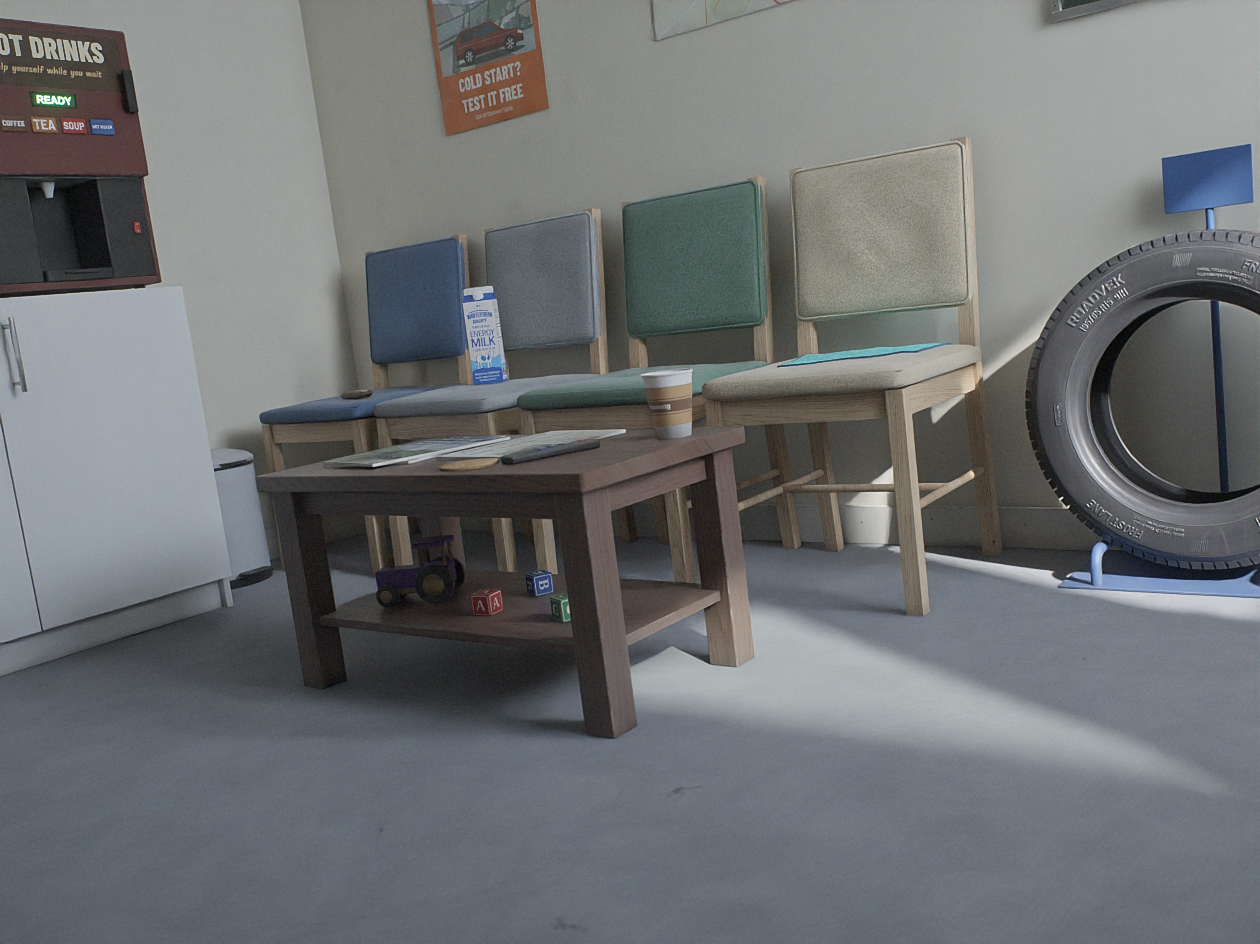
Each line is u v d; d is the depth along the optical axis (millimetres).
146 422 2897
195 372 3003
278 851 1556
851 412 2272
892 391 2208
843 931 1199
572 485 1736
